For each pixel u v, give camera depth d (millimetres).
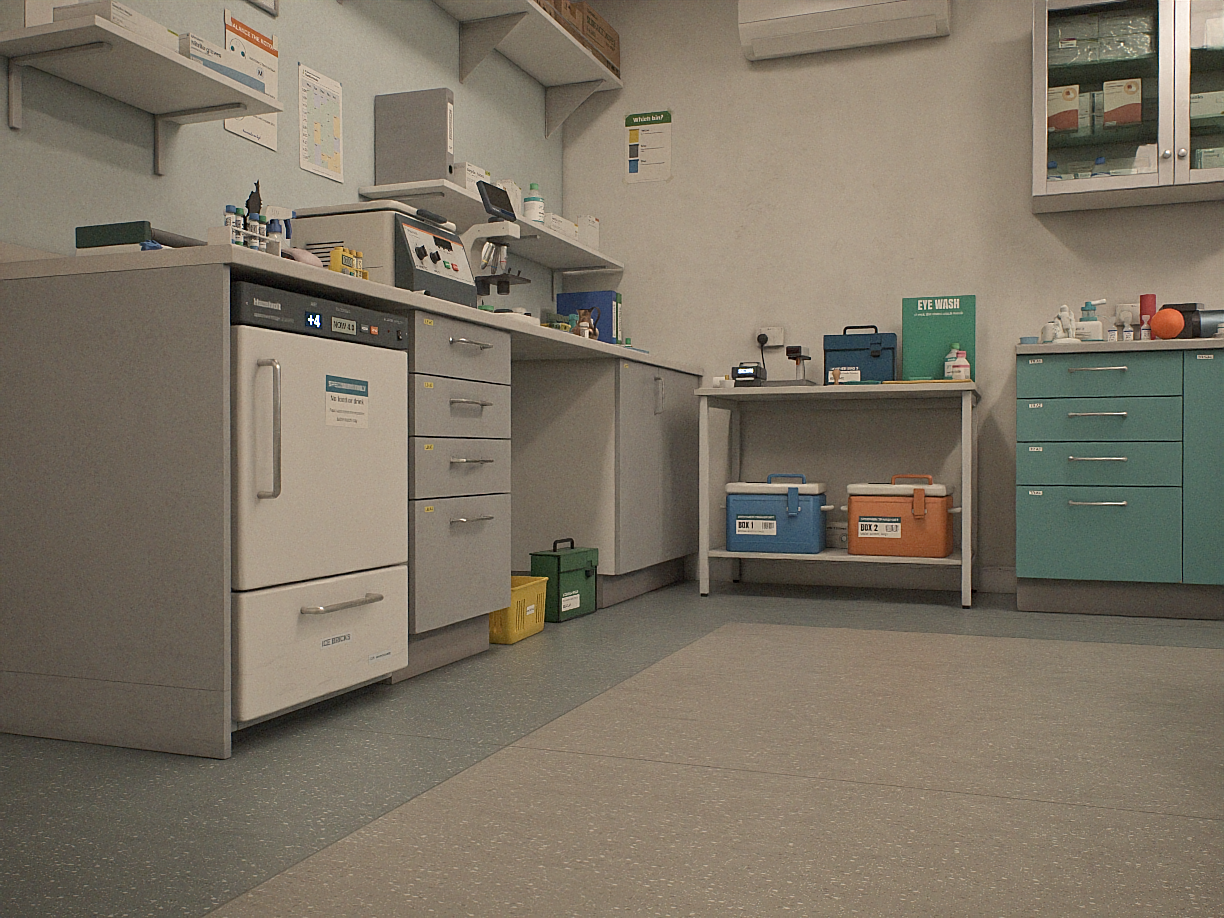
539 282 4671
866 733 2107
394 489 2420
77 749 1994
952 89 4310
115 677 2010
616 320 4602
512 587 3386
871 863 1437
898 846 1499
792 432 4544
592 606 3697
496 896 1330
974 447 4245
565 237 4165
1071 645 3076
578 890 1348
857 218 4444
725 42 4632
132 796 1720
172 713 1964
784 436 4556
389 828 1572
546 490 3879
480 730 2131
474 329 2787
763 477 4588
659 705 2342
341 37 3324
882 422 4414
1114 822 1597
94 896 1331
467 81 4069
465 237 3369
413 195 3418
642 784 1781
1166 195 3901
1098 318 4130
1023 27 4216
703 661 2840
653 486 4118
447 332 2657
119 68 2301
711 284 4662
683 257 4705
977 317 4283
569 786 1771
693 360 4692
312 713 2271
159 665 1974
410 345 2522
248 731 2083
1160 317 3552
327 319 2187
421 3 3760
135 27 2165
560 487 3860
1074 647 3044
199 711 1943
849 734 2099
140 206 2574
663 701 2380
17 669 2096
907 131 4372
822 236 4494
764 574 4579
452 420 2681
